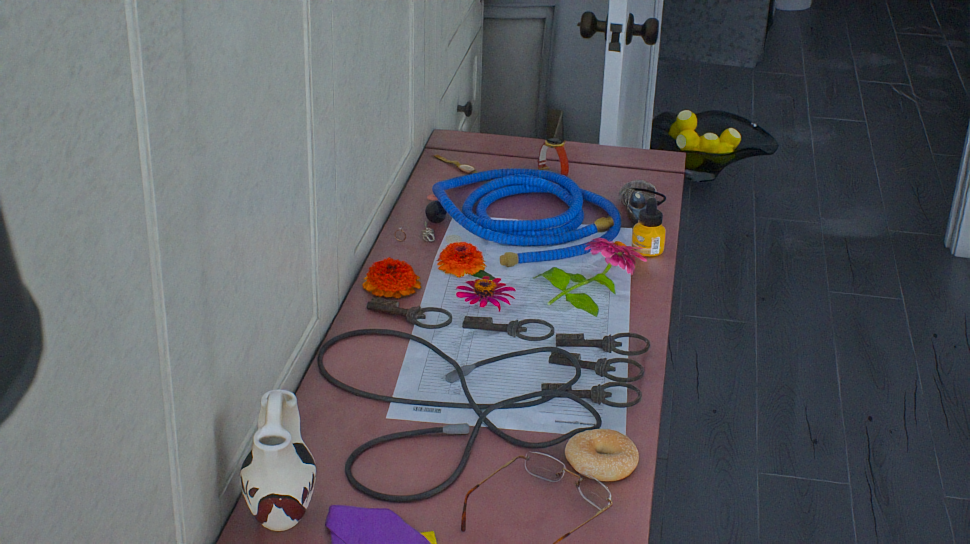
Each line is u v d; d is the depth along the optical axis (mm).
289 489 1431
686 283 3590
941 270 3702
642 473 1599
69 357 1080
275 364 1657
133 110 1154
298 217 1691
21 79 957
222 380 1463
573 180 2320
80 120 1056
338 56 1775
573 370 1790
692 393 3128
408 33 2227
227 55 1372
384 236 2111
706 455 2917
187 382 1335
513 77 3460
